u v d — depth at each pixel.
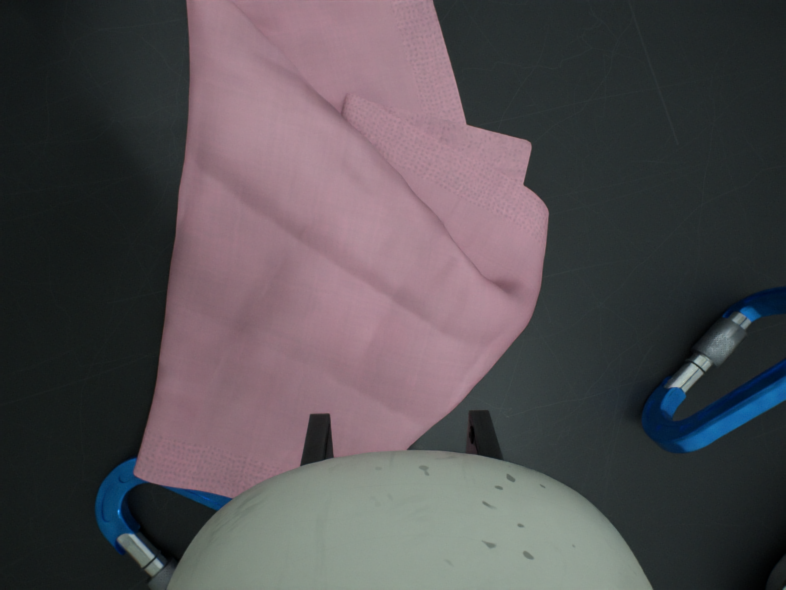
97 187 0.253
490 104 0.269
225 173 0.232
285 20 0.248
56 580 0.260
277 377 0.255
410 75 0.264
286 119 0.220
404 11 0.261
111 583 0.263
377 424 0.255
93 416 0.258
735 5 0.279
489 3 0.267
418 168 0.260
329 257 0.243
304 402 0.254
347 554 0.060
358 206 0.232
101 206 0.254
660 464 0.288
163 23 0.252
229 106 0.219
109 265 0.255
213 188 0.236
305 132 0.222
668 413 0.270
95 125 0.252
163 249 0.257
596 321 0.280
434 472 0.072
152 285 0.258
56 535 0.259
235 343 0.255
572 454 0.282
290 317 0.253
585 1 0.272
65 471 0.258
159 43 0.253
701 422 0.239
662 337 0.284
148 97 0.253
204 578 0.065
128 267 0.256
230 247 0.245
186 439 0.250
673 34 0.277
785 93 0.284
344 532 0.063
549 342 0.278
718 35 0.279
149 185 0.255
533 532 0.065
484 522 0.064
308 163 0.227
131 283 0.257
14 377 0.254
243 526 0.069
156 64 0.253
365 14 0.259
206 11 0.211
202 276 0.248
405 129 0.256
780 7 0.282
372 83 0.260
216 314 0.253
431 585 0.056
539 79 0.271
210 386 0.254
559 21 0.271
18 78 0.247
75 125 0.251
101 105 0.252
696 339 0.286
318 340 0.252
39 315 0.253
